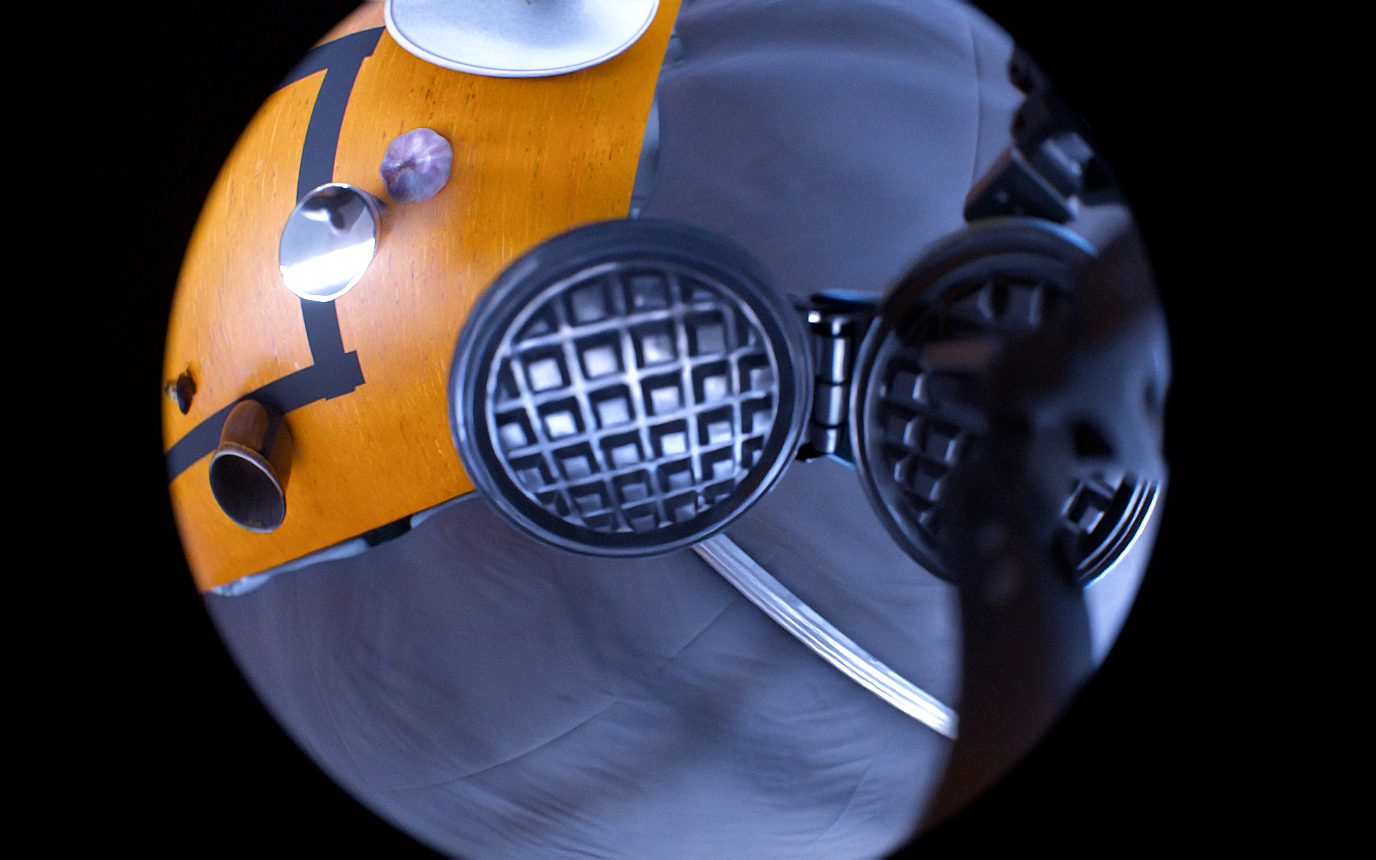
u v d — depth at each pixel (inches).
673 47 13.20
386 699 4.23
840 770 4.69
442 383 9.66
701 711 7.69
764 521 11.89
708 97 7.23
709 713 7.66
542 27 3.75
